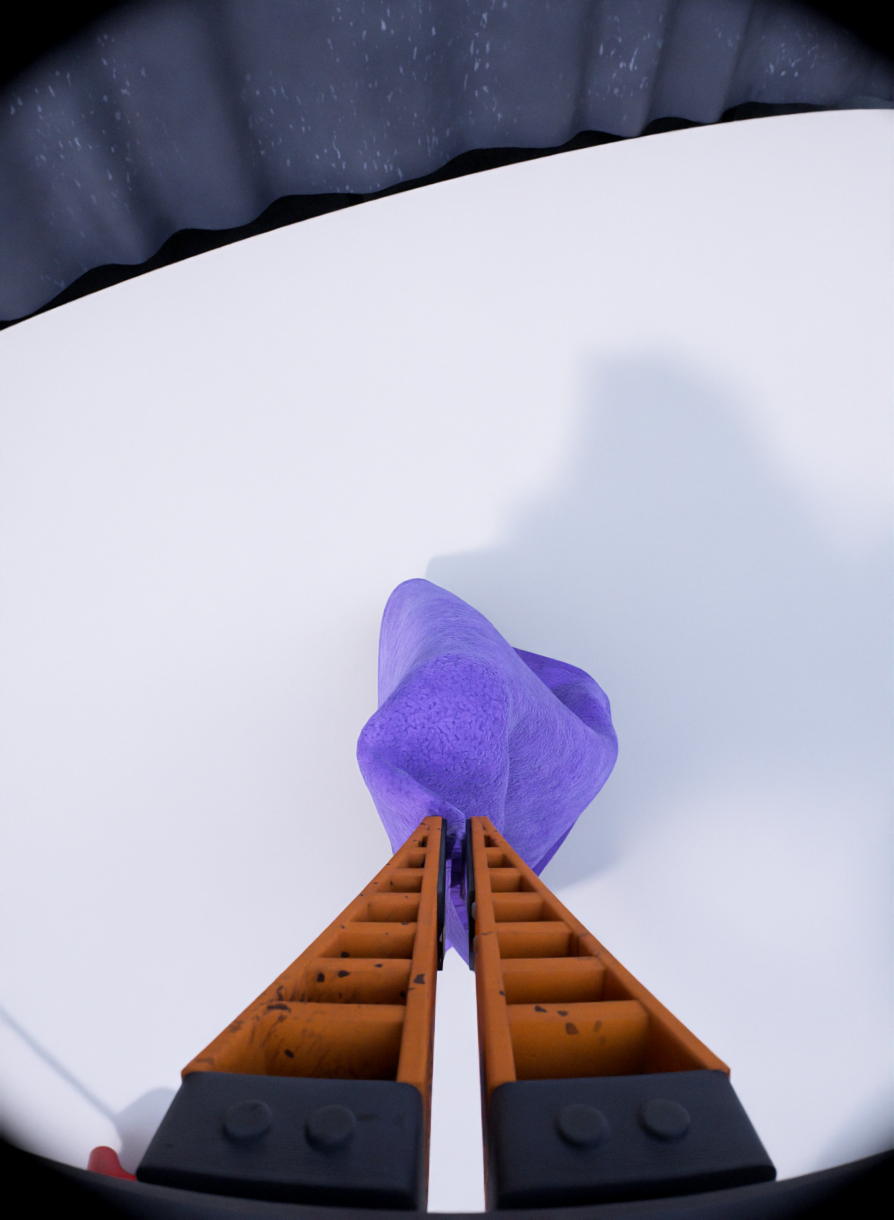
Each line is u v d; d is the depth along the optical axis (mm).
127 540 338
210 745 296
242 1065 61
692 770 289
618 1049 66
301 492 347
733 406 367
